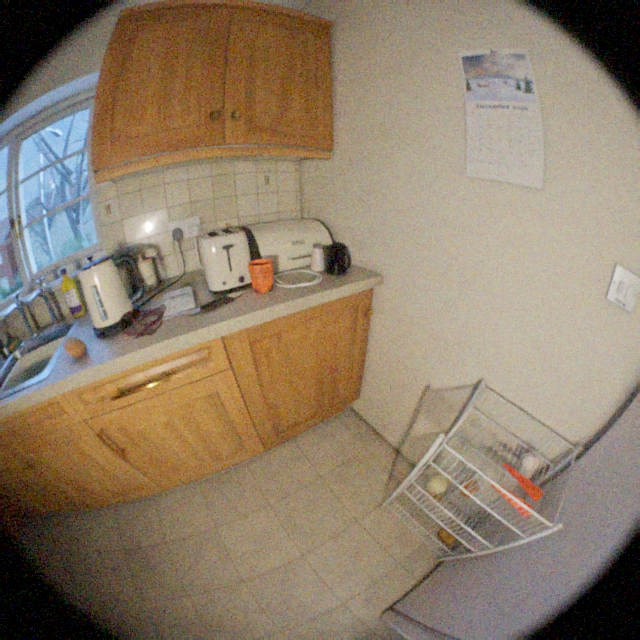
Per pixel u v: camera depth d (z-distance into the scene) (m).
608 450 0.142
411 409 0.900
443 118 0.394
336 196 0.888
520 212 0.355
